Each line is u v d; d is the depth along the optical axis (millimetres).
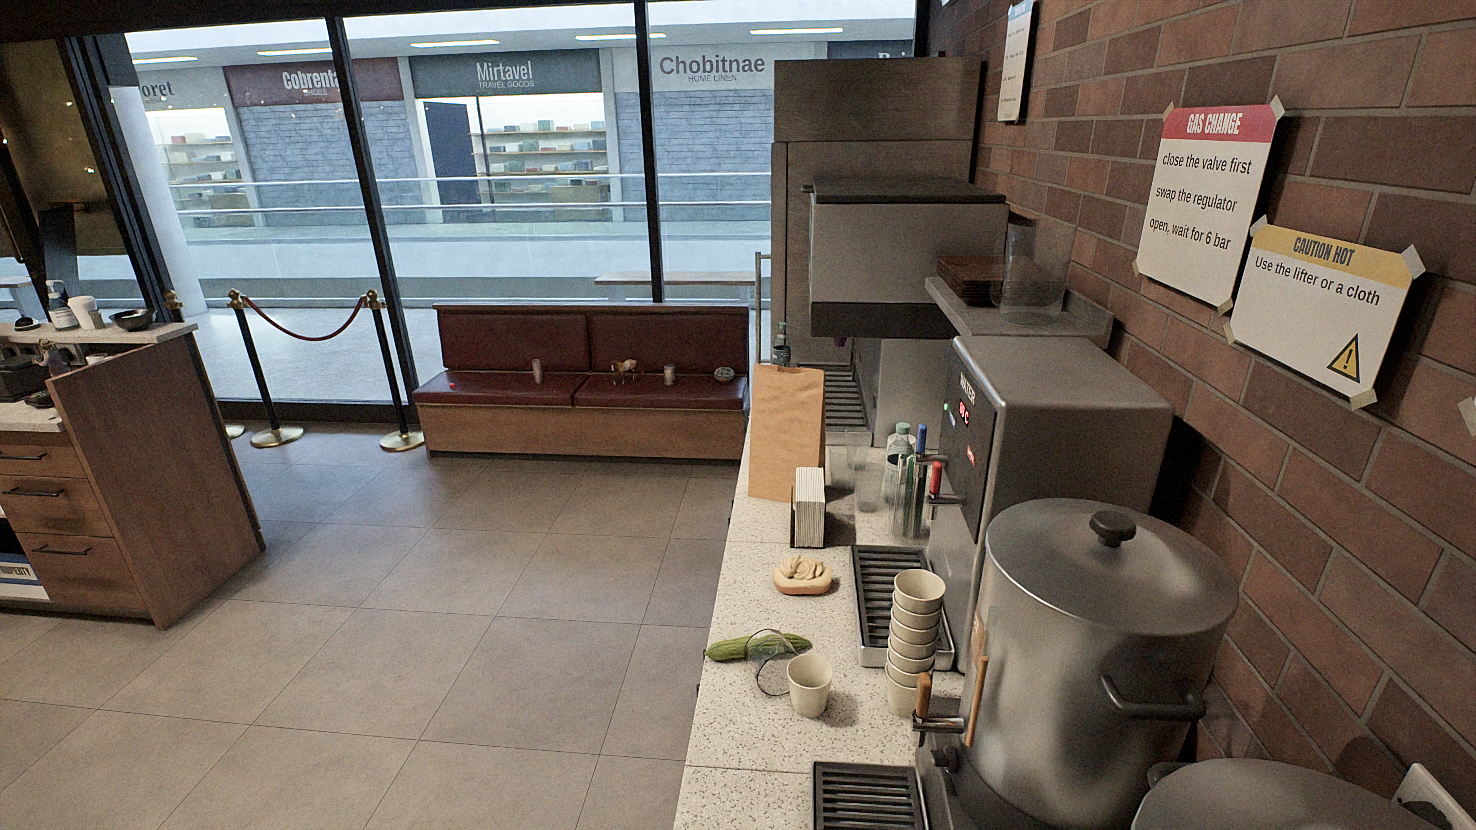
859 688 1132
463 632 2569
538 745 2087
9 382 2377
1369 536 681
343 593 2794
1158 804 422
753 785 966
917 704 770
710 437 3716
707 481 3650
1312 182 770
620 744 2088
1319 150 759
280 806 1891
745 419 3757
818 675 1108
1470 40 574
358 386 5115
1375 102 680
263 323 6928
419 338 6292
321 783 1962
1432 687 603
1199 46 999
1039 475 985
